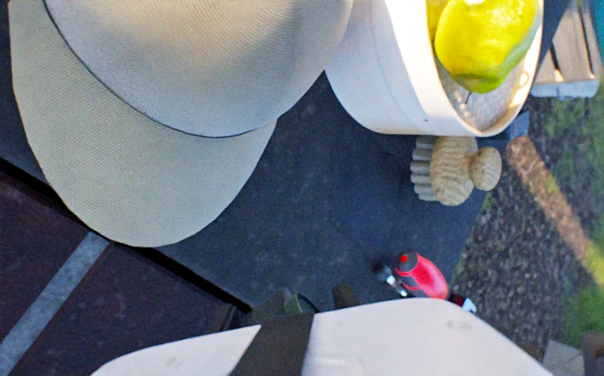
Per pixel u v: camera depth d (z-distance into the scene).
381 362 0.074
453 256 0.542
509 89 0.374
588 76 1.434
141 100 0.207
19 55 0.197
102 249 0.249
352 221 0.393
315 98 0.343
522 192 2.010
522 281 2.160
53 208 0.228
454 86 0.306
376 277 0.430
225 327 0.148
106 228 0.218
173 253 0.274
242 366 0.073
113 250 0.250
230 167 0.271
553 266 2.502
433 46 0.283
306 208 0.350
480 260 1.770
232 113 0.216
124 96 0.211
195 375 0.082
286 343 0.083
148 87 0.196
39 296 0.229
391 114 0.340
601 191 3.103
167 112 0.212
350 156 0.380
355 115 0.371
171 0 0.169
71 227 0.235
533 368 0.068
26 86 0.198
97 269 0.245
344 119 0.369
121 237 0.223
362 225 0.404
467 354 0.074
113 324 0.255
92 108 0.209
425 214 0.482
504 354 0.073
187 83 0.193
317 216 0.360
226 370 0.082
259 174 0.313
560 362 2.524
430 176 0.431
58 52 0.202
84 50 0.197
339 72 0.336
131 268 0.259
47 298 0.232
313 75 0.235
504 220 1.898
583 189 2.756
